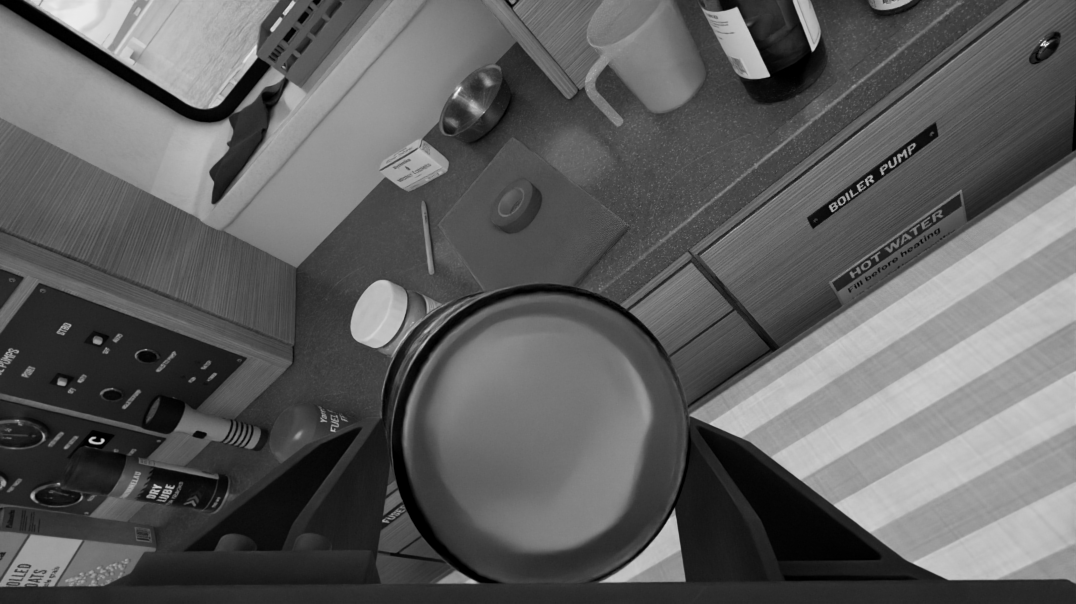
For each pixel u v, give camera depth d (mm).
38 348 740
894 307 446
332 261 977
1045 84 531
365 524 105
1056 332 376
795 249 591
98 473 726
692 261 580
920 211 611
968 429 383
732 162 512
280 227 1003
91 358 775
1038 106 550
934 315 426
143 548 901
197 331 796
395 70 877
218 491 833
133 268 773
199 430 774
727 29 451
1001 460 365
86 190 797
